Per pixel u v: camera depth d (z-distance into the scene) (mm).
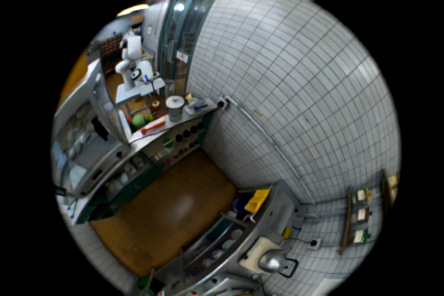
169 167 1153
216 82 657
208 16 237
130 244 549
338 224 270
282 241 542
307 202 698
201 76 698
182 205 1132
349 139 259
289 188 785
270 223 745
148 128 481
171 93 635
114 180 506
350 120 217
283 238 556
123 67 377
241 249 440
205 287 200
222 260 393
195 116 670
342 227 221
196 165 1415
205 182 1370
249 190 1199
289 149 600
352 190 298
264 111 575
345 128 260
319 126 380
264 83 460
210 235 913
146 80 452
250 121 693
